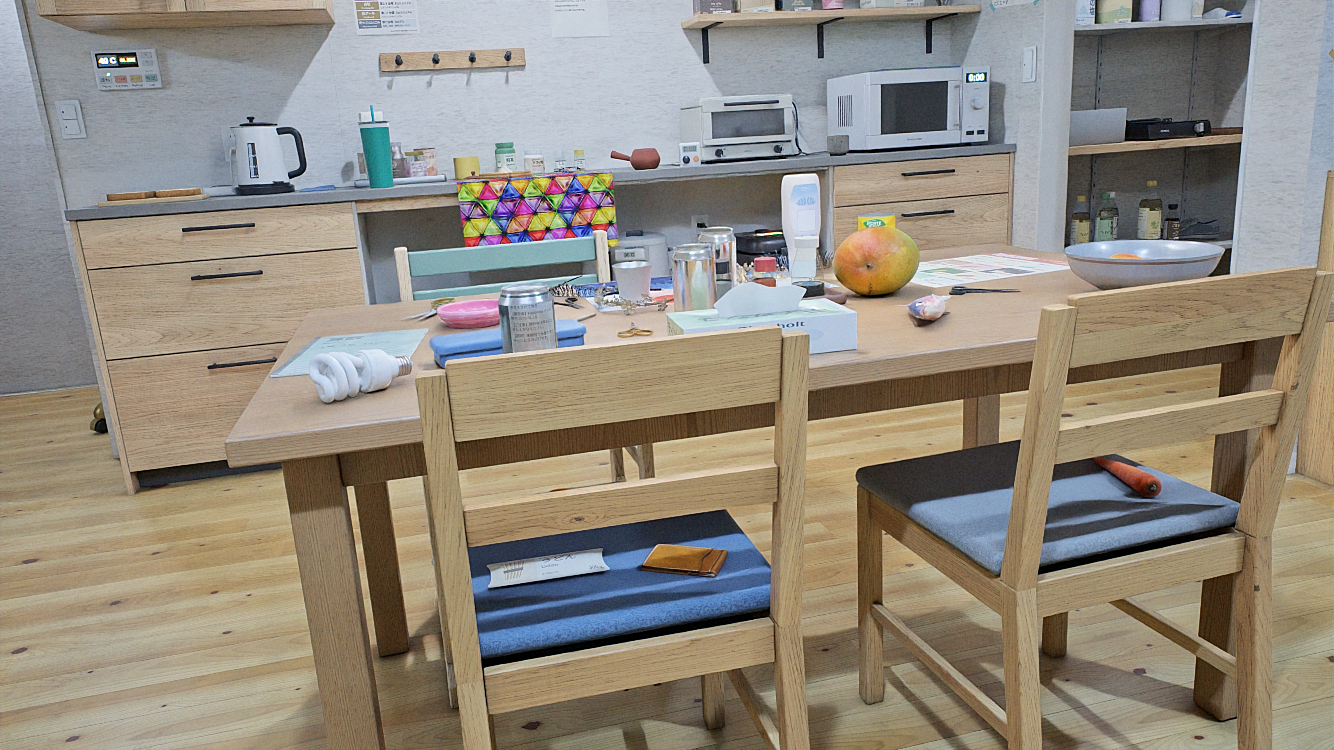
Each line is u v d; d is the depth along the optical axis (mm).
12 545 2563
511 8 3288
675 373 977
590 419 973
